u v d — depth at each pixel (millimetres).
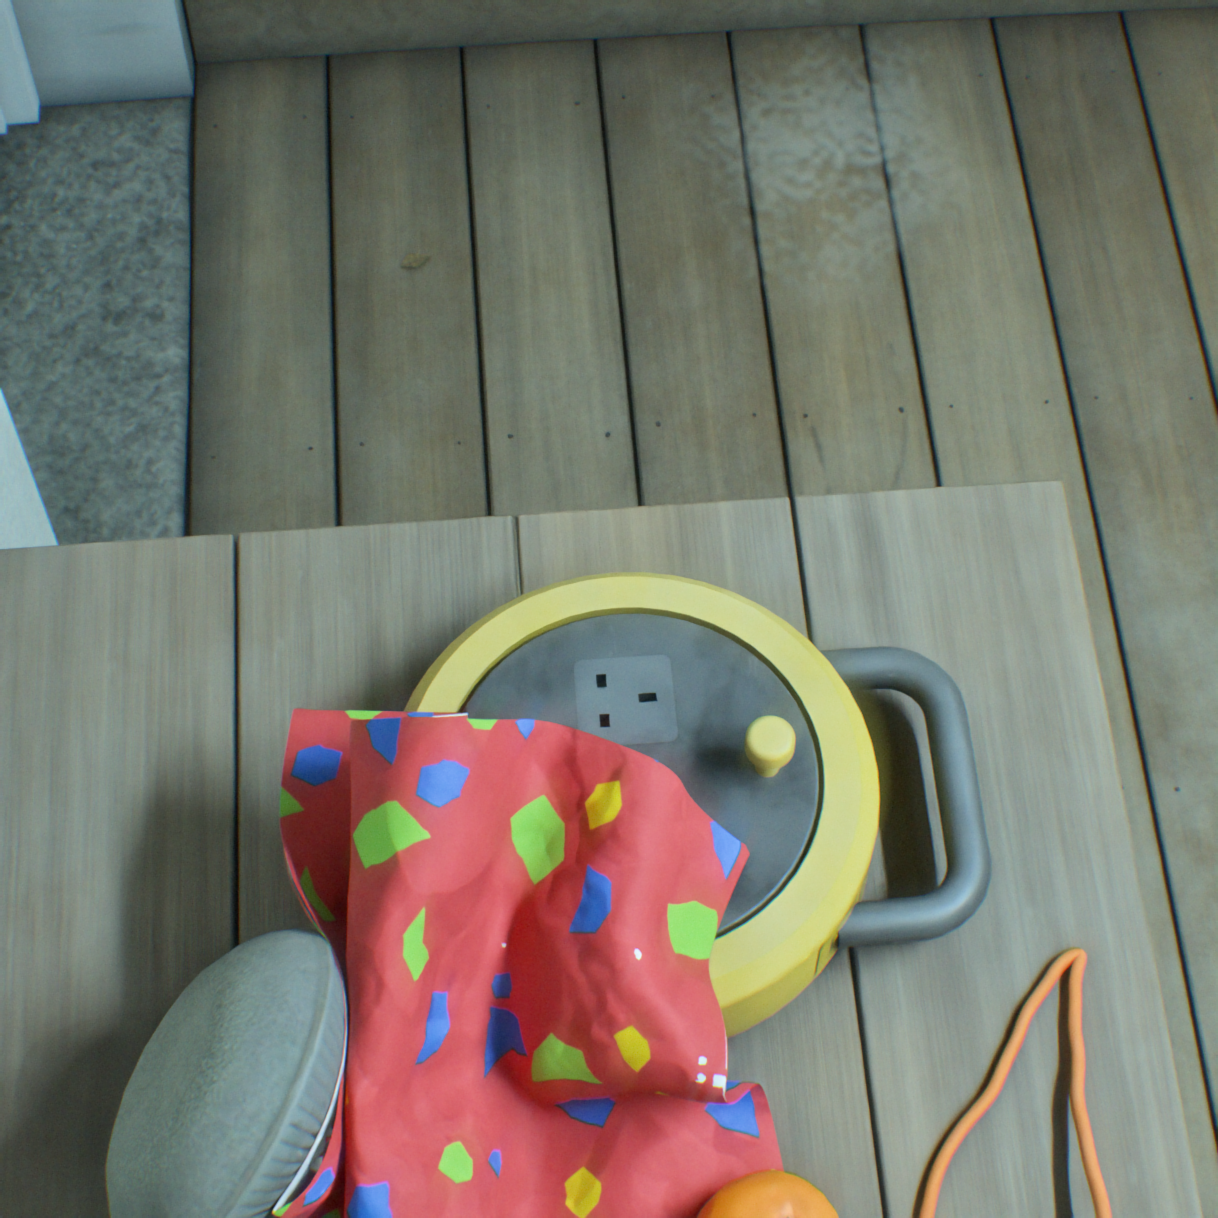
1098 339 2490
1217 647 2316
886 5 2672
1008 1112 1207
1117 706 2284
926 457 2420
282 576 1357
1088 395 2456
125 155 2609
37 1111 1208
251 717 1315
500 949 1169
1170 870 2204
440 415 2445
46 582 1356
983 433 2434
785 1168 1194
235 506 2394
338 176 2594
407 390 2460
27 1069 1218
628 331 2495
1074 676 1326
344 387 2461
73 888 1266
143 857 1275
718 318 2503
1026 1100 1210
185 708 1317
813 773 1216
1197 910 2185
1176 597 2342
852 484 2405
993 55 2676
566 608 1262
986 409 2448
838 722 1230
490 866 1155
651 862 1134
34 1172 1193
